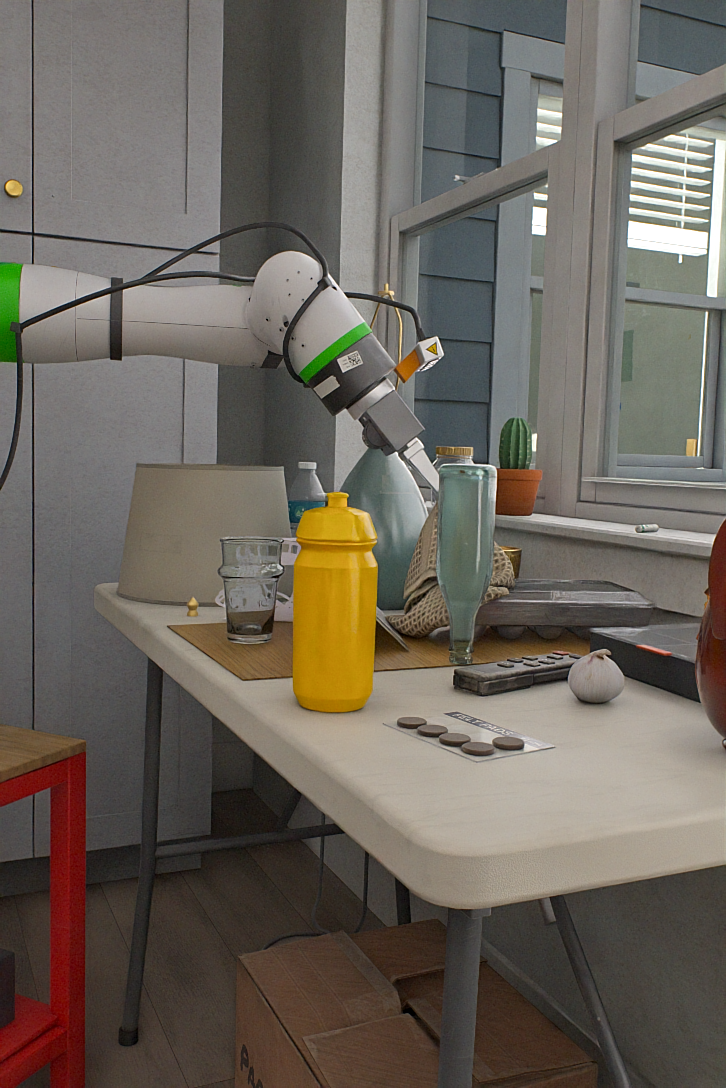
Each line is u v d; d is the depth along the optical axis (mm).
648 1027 1358
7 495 1996
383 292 1462
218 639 1187
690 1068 1285
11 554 2009
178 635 1217
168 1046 1639
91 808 2129
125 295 1279
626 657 1055
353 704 877
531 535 1574
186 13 2054
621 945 1407
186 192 2084
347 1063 1163
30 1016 1448
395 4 2235
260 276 1194
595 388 1609
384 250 2295
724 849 665
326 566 856
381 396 1218
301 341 1195
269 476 1508
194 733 2199
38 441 2010
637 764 752
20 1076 1364
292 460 2585
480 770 727
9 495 1997
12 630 2024
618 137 1550
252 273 2771
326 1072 1145
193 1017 1724
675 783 710
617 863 629
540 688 991
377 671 1045
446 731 809
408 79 2264
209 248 2112
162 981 1838
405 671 1051
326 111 2351
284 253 1196
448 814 636
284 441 2638
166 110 2056
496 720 866
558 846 609
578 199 1633
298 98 2516
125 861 2263
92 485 2067
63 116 1972
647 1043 1360
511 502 1655
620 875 631
